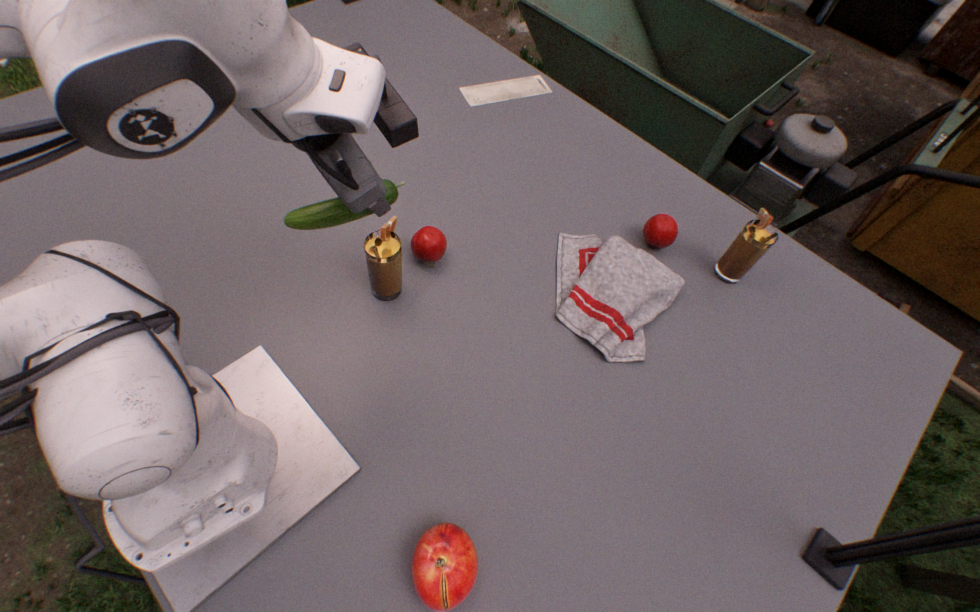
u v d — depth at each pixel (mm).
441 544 659
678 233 1108
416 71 1338
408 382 848
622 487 788
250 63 367
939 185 1748
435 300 944
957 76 3190
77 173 1023
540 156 1201
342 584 677
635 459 815
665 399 881
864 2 3184
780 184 1686
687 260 1066
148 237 955
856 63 3149
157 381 418
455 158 1166
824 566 743
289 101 409
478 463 785
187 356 832
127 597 1260
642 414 860
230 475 640
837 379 941
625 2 2061
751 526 776
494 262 1009
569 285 985
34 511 1342
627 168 1210
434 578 634
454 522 735
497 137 1223
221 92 365
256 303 901
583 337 915
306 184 1072
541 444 813
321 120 422
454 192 1105
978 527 543
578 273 996
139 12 313
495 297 962
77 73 318
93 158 1050
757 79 1919
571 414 847
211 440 571
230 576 659
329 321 896
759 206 1782
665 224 1015
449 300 948
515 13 3047
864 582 1462
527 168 1173
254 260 951
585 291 960
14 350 414
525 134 1241
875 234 2017
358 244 998
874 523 798
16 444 1428
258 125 433
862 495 822
